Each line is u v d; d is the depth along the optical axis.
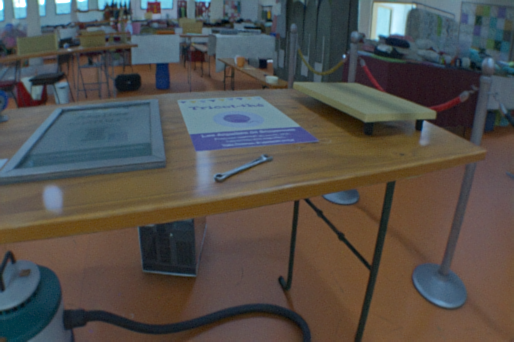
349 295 1.440
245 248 1.730
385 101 0.907
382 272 1.582
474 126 1.224
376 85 1.852
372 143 0.739
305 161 0.618
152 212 0.446
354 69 2.050
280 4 4.715
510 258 1.642
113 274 1.456
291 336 1.233
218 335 1.219
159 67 5.136
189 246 1.444
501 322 1.223
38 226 0.383
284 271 1.582
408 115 0.804
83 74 6.686
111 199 0.450
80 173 0.504
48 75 3.527
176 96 1.048
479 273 1.541
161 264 1.472
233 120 0.828
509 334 1.156
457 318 1.277
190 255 1.458
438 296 1.373
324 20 3.950
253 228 1.902
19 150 0.551
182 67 7.594
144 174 0.530
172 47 4.839
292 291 1.460
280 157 0.629
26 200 0.422
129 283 1.418
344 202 2.192
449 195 2.384
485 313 1.284
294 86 1.085
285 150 0.663
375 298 1.420
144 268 1.478
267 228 1.909
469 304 1.346
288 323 1.292
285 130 0.779
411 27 5.725
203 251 1.683
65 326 0.906
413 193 2.393
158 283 1.443
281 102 1.040
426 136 0.828
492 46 7.000
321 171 0.581
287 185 0.527
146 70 7.111
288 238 1.831
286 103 1.032
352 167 0.605
